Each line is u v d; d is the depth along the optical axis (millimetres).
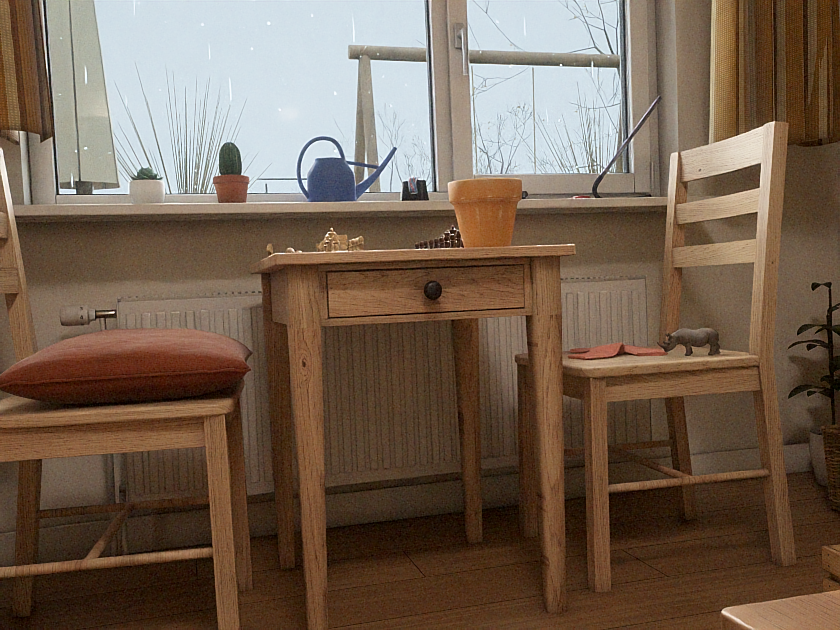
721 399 2542
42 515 1703
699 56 2494
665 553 1898
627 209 2330
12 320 1675
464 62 2316
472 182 1523
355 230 2217
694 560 1845
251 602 1705
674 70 2484
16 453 1342
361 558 1948
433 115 2394
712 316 2527
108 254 2049
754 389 1773
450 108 2377
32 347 1683
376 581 1792
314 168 2101
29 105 1730
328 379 2070
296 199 2272
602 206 2219
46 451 1349
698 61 2493
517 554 1929
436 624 1552
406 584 1766
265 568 1910
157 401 1427
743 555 1867
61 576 1928
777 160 1764
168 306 1965
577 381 1747
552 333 1559
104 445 1362
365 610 1634
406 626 1549
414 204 2075
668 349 1838
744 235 2552
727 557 1857
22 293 1677
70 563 1361
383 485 2255
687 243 2498
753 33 2263
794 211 2599
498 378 2200
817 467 2436
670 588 1686
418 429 2142
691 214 2065
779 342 2595
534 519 2058
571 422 2259
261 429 2031
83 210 1864
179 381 1393
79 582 1880
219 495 1379
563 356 1942
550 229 2374
